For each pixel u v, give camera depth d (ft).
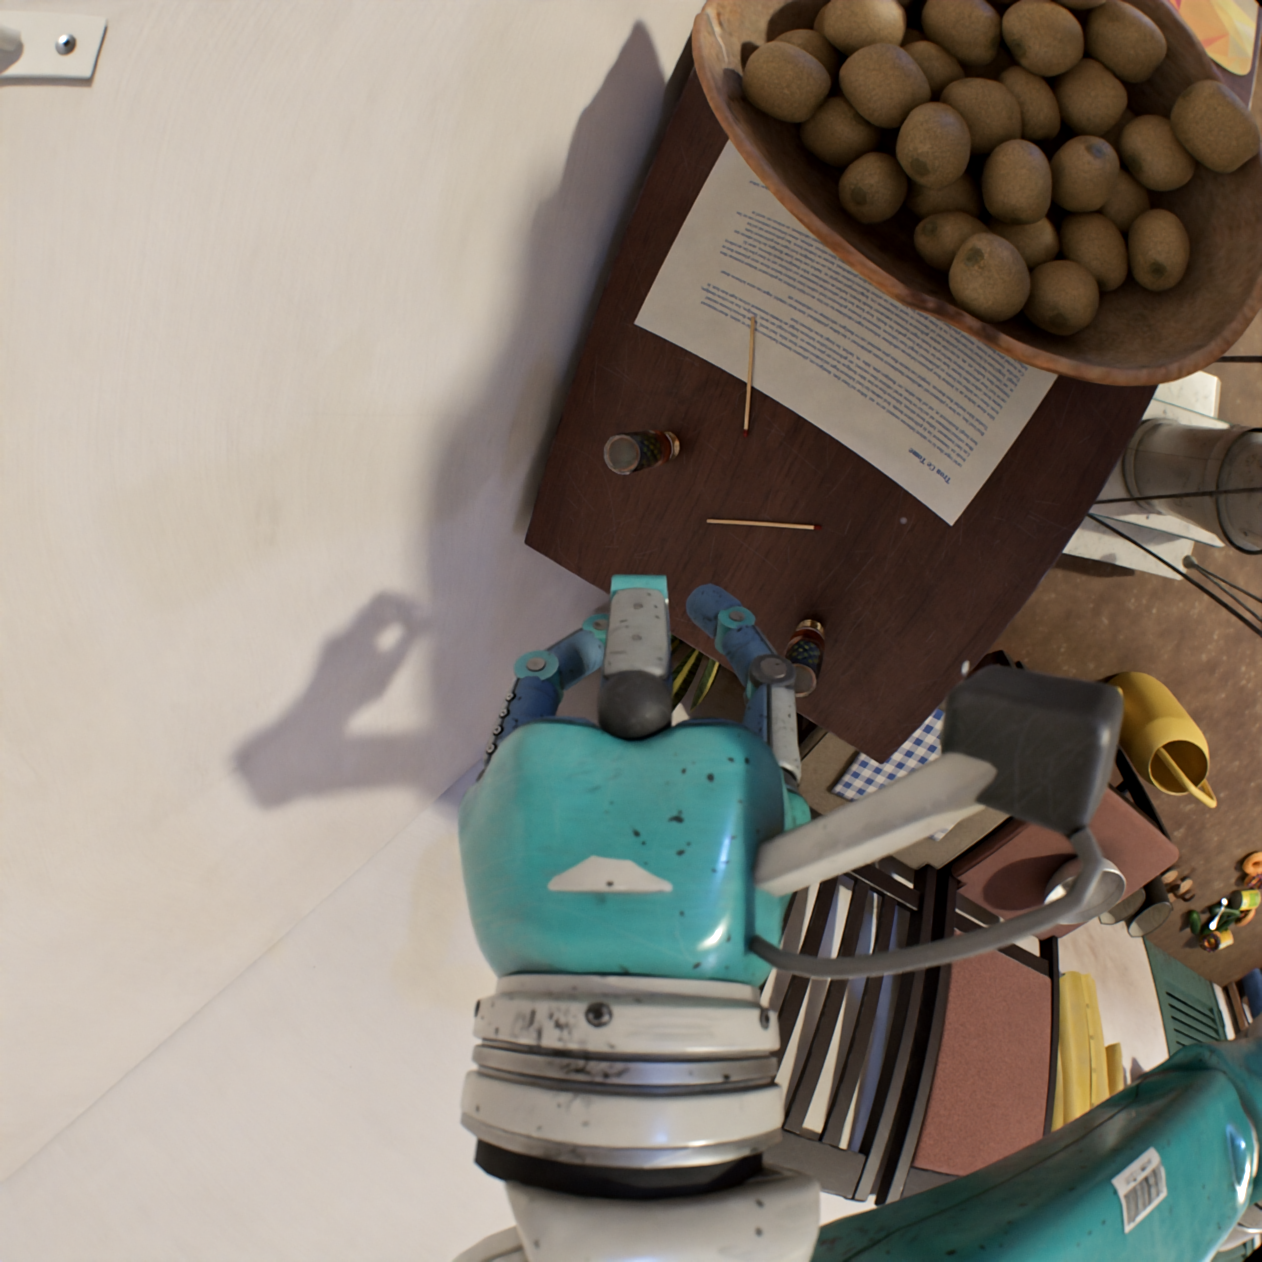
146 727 0.671
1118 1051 1.486
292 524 0.826
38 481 0.333
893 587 1.095
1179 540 1.788
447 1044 1.467
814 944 2.079
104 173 0.195
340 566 1.015
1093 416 0.685
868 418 0.965
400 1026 1.456
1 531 0.302
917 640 1.112
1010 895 2.296
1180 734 1.837
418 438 1.016
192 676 0.746
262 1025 1.200
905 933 2.565
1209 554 1.878
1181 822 2.472
